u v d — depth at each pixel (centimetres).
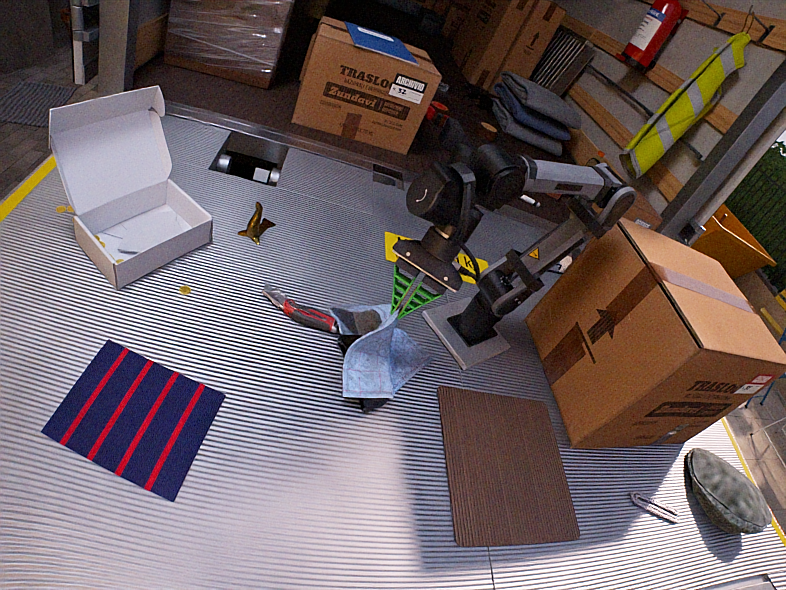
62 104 221.9
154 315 64.8
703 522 78.4
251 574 45.2
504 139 202.1
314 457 60.1
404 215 115.5
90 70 101.1
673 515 77.0
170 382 58.1
